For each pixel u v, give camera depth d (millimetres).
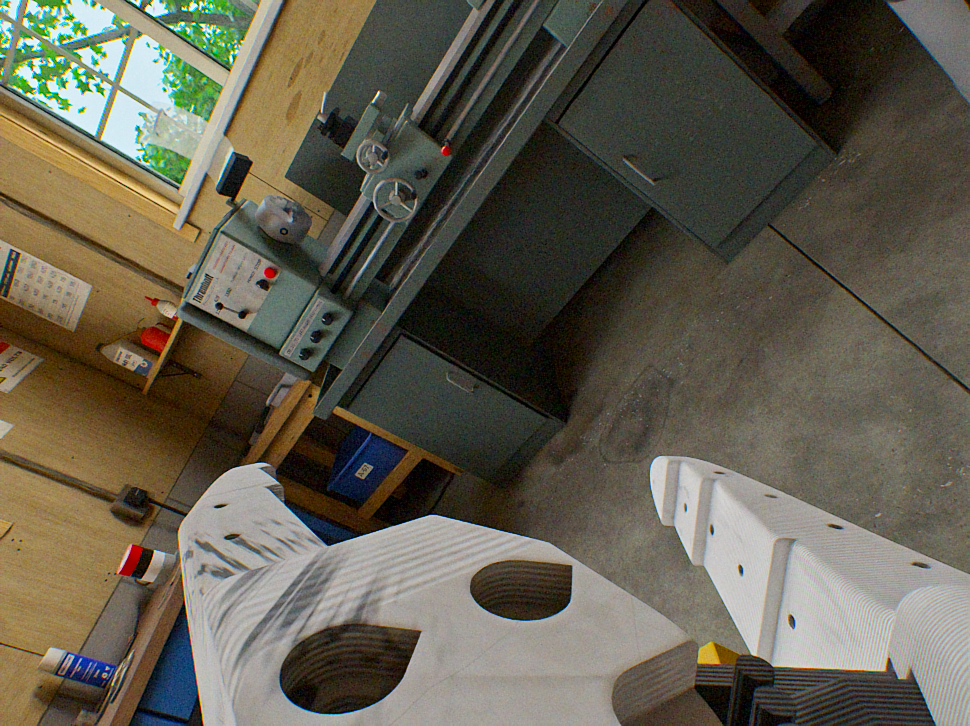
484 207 2020
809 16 1969
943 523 937
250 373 2718
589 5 1475
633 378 1842
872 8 1740
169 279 2447
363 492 2673
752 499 79
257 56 1970
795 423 1260
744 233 1672
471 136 2012
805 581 64
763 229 1664
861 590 56
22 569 1964
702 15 1882
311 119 2114
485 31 1515
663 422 1621
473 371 1916
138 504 2292
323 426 2900
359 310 1940
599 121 1483
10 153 2157
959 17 1100
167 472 2536
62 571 2030
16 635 1831
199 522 71
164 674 1457
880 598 54
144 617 1934
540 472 2036
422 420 2007
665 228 2131
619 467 1686
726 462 1366
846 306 1297
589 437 1888
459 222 1574
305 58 2005
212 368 2697
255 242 1798
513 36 1493
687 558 1326
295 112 2100
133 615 2066
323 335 1915
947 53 1173
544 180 1973
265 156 2181
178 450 2645
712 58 1410
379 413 1986
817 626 62
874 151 1453
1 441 2214
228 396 2787
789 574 68
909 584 57
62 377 2555
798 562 66
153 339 2456
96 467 2363
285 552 63
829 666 59
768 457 1275
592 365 2093
